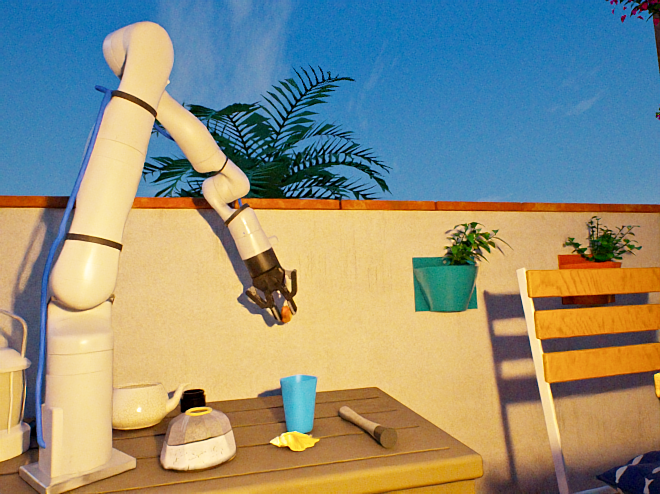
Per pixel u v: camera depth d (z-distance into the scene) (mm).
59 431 626
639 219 1510
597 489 740
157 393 896
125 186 701
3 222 1067
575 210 1430
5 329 1044
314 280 1227
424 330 1285
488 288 1348
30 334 1055
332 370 1211
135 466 673
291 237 1225
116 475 649
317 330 1214
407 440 752
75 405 636
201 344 1140
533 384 1348
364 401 1029
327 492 623
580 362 775
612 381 1414
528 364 1351
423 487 674
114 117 700
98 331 676
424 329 1286
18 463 714
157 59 748
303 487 616
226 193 953
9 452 737
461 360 1302
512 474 1300
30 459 730
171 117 846
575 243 1394
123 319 1105
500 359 1331
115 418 847
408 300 1284
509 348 1342
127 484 616
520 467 1308
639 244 1498
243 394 1151
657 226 1524
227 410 994
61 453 625
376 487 640
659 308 862
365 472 641
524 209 1386
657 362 829
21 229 1074
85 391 644
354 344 1233
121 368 1092
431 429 815
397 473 649
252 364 1164
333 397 1079
